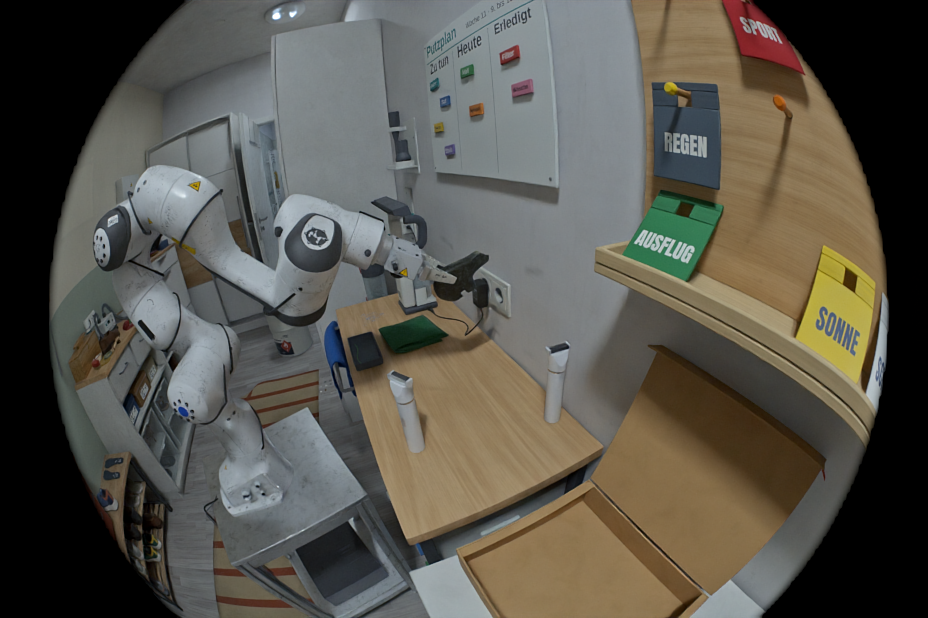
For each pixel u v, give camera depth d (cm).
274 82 103.9
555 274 59.8
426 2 70.3
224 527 53.4
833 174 12.2
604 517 43.9
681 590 28.2
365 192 142.6
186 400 42.6
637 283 30.1
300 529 57.2
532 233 62.9
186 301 236.7
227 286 276.6
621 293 46.1
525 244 66.2
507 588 37.0
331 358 95.2
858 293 11.7
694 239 27.1
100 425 83.6
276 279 47.1
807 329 16.0
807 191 16.2
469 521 48.2
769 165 19.3
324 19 202.3
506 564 40.6
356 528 111.8
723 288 27.4
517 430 62.9
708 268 29.7
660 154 29.3
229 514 57.2
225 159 231.4
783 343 16.8
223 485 57.8
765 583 19.4
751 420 27.3
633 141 35.9
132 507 78.4
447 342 92.8
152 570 59.4
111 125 93.9
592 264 50.3
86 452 59.9
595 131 41.0
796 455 20.7
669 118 26.4
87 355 82.0
